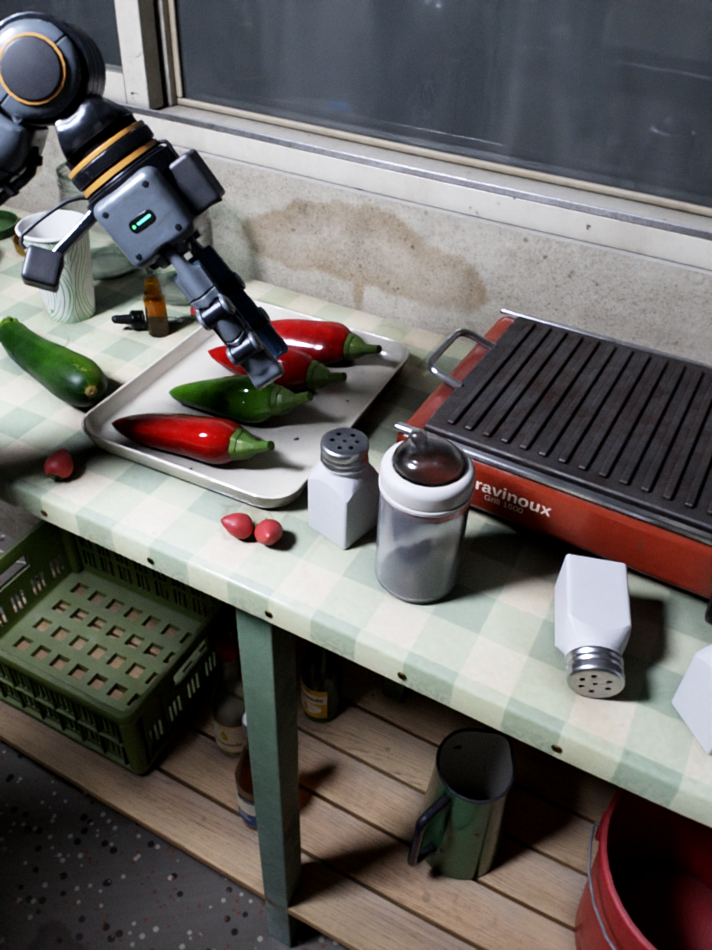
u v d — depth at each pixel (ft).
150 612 4.860
